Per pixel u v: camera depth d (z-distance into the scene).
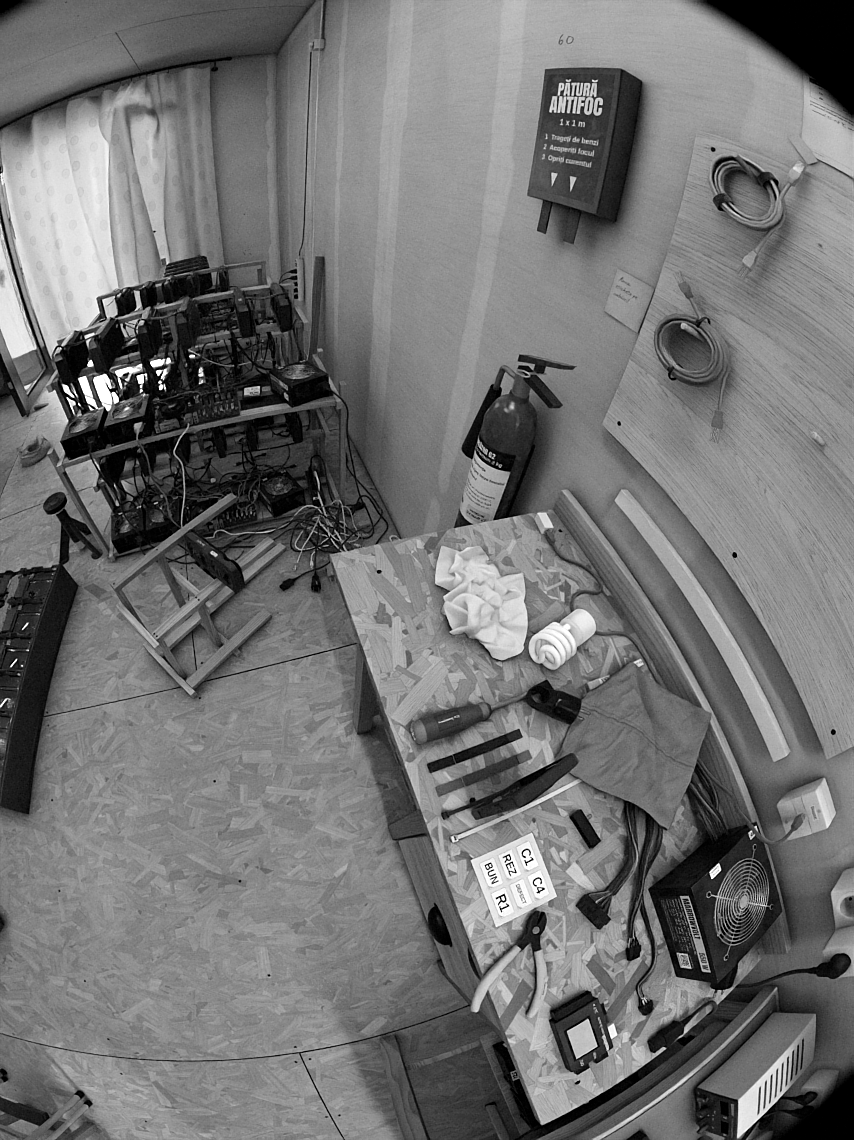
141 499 1.838
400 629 0.576
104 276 2.186
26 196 1.346
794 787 0.309
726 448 0.360
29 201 1.405
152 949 0.842
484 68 0.330
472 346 0.851
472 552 0.628
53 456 1.154
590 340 0.528
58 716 1.229
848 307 0.128
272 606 1.529
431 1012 0.785
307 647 1.442
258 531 1.716
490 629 0.560
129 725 1.242
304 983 0.835
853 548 0.218
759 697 0.368
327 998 0.810
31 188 1.335
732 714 0.427
